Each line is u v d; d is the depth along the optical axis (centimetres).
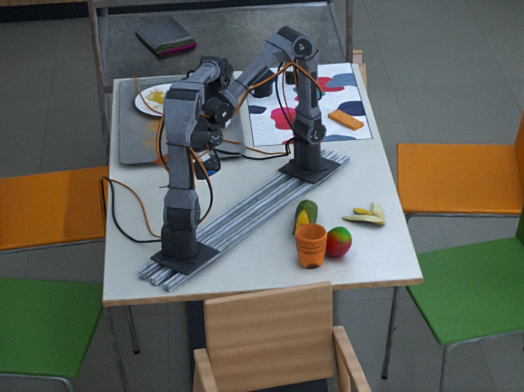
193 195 325.4
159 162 356.5
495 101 559.0
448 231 476.7
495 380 406.2
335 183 367.2
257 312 299.9
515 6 640.2
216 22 499.0
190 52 477.7
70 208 412.9
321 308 303.3
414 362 414.9
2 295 374.9
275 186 365.9
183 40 479.5
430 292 368.9
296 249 340.4
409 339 424.8
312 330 306.1
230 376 308.0
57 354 351.4
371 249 339.2
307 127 360.3
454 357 416.3
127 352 424.2
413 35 616.7
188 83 324.2
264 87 409.2
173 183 323.7
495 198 409.1
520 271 375.9
